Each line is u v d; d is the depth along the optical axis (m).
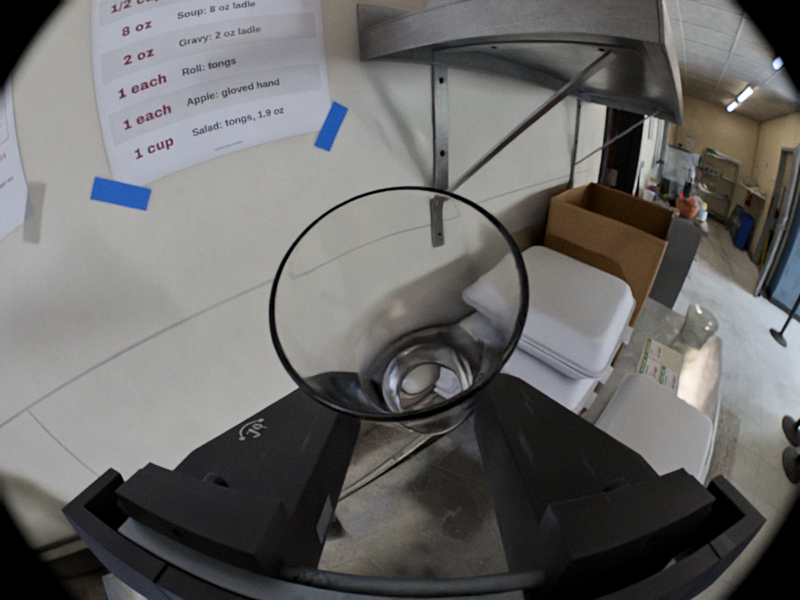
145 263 0.212
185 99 0.176
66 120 0.108
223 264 0.267
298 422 0.079
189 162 0.204
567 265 0.478
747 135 2.812
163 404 0.268
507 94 0.420
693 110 3.720
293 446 0.068
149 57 0.134
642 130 1.244
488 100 0.399
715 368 0.491
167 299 0.239
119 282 0.198
